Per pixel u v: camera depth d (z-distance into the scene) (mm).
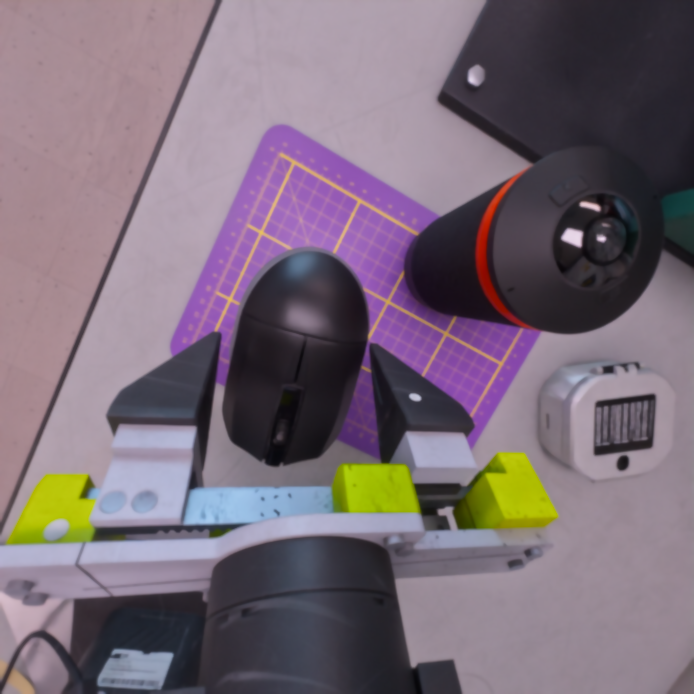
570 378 262
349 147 242
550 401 269
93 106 1011
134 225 241
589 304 128
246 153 238
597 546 311
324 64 232
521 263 125
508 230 125
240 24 225
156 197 239
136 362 257
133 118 1023
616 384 246
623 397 248
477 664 324
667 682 343
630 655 334
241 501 108
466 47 225
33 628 277
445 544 109
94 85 1002
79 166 1035
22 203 1041
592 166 121
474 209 151
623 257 120
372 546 98
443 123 243
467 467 122
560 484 298
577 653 330
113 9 974
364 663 76
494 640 321
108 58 993
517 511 113
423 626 313
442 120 243
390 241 251
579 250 119
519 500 116
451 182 250
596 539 309
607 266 120
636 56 233
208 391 134
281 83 232
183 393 120
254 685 73
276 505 109
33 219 1051
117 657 235
